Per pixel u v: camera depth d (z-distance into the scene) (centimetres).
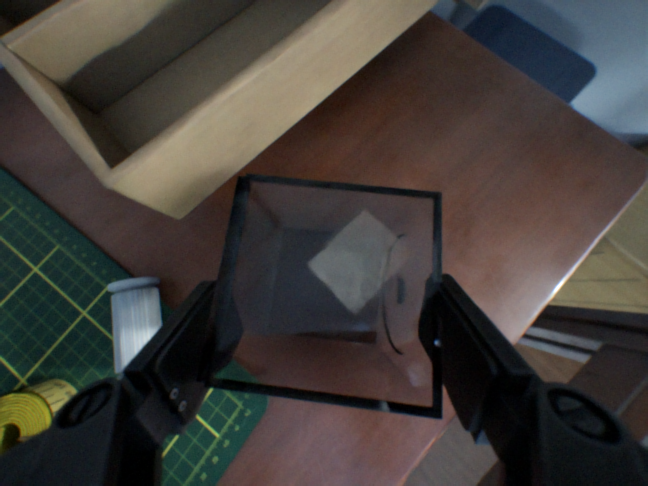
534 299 14.7
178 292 15.2
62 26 8.5
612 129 66.5
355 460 13.0
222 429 13.1
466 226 15.8
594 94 64.2
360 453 13.1
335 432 13.3
